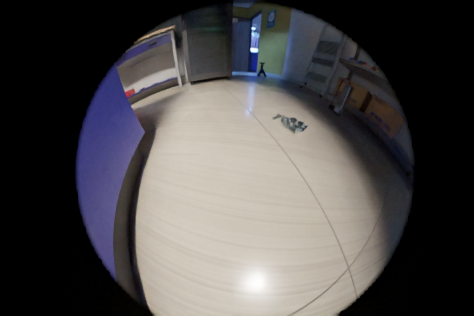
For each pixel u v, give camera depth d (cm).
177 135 29.0
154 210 15.2
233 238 14.2
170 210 15.8
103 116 6.4
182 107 44.8
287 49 108.6
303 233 14.5
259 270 11.3
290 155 25.1
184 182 19.4
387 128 30.9
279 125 33.9
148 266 8.9
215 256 12.3
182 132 29.9
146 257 9.8
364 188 19.6
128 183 15.2
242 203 17.7
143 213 14.4
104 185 7.3
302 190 19.4
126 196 13.8
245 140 27.6
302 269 10.9
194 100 51.0
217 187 19.2
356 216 15.2
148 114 45.3
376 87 33.4
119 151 11.5
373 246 9.8
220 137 28.1
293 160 24.2
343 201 17.7
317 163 24.1
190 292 8.1
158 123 35.4
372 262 7.5
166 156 23.5
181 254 11.7
